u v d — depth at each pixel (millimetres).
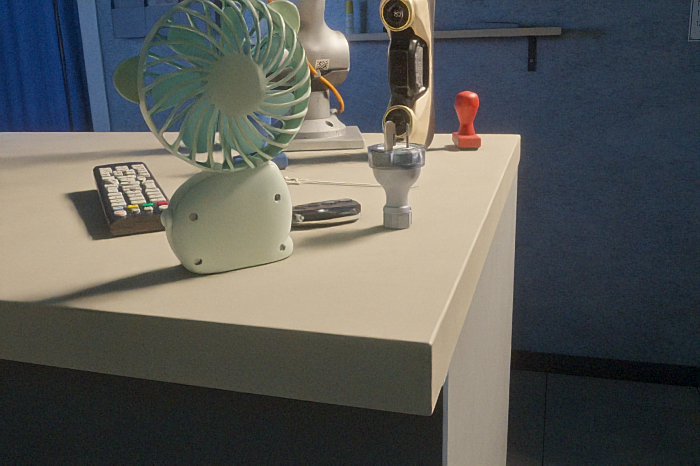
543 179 2003
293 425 370
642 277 1995
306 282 378
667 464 1672
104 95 2351
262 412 373
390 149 465
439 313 329
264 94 383
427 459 351
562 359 2134
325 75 875
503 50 1936
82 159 846
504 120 1989
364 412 354
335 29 2062
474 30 1825
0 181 717
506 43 1928
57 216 551
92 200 607
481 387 556
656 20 1798
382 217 513
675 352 2027
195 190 385
